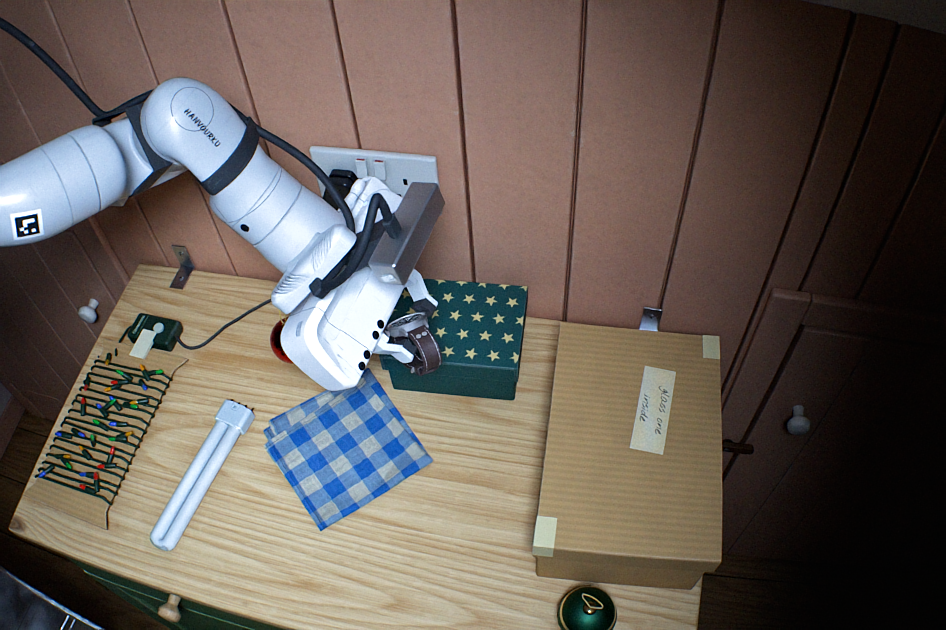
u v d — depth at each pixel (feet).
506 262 3.061
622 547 2.247
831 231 2.527
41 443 5.820
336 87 2.501
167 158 1.860
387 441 2.925
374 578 2.599
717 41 2.059
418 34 2.260
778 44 1.999
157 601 3.218
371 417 2.994
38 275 3.913
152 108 1.772
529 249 2.968
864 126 2.164
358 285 2.221
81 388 3.049
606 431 2.500
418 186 2.000
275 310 3.368
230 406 2.977
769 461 3.833
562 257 2.965
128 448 2.887
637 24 2.072
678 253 2.803
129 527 2.732
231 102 2.641
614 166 2.534
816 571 4.889
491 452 2.892
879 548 4.541
